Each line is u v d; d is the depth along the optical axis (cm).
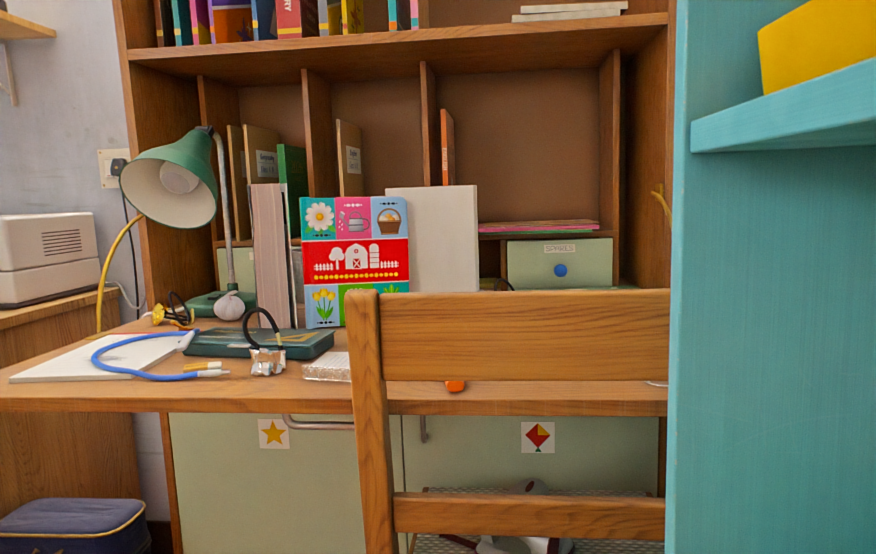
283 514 111.2
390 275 90.7
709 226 32.7
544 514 56.8
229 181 126.5
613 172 109.7
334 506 109.8
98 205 141.6
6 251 114.5
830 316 32.7
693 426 34.5
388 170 130.4
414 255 93.2
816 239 32.2
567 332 52.2
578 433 102.3
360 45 97.1
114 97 137.1
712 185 32.4
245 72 114.8
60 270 127.3
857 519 34.2
